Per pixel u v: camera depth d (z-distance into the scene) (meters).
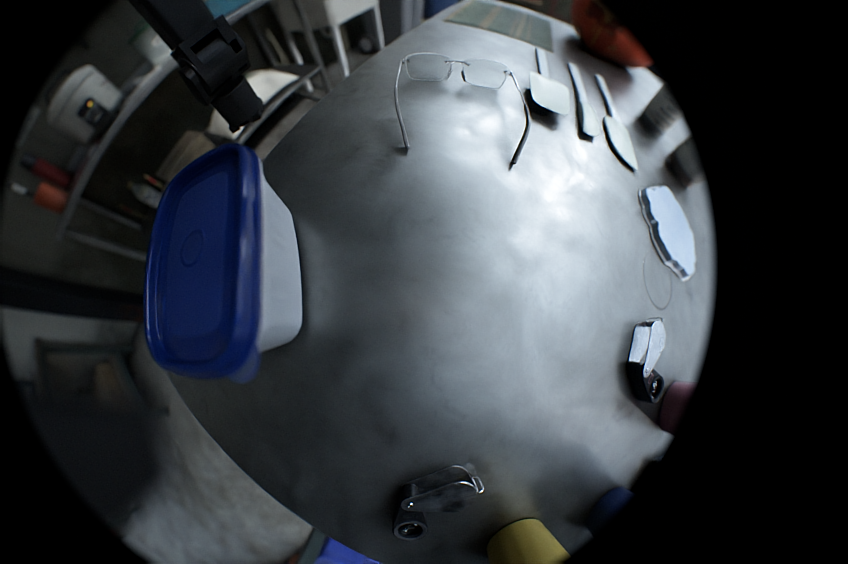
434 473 0.111
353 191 0.182
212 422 0.155
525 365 0.120
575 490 0.071
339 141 0.202
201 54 0.128
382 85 0.217
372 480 0.119
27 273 0.362
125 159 0.701
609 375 0.095
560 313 0.122
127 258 0.950
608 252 0.119
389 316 0.151
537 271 0.134
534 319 0.126
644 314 0.094
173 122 0.828
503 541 0.066
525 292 0.133
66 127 0.266
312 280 0.170
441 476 0.109
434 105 0.193
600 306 0.112
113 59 0.362
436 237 0.158
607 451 0.073
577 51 0.183
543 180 0.148
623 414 0.079
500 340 0.129
